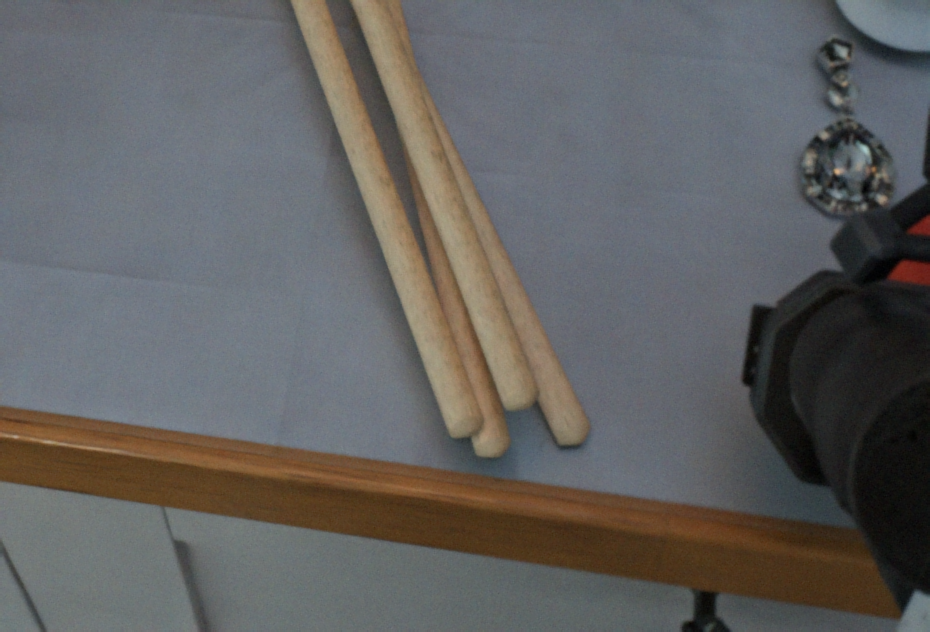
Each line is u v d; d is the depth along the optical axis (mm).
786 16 611
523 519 523
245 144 609
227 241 587
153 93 628
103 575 716
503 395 495
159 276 582
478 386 516
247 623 750
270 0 646
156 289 580
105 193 605
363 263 575
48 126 625
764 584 524
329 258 578
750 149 581
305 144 606
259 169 602
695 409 530
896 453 246
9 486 657
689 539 510
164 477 557
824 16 608
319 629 736
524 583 626
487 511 524
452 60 619
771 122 586
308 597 708
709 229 565
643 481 519
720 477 517
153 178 606
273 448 541
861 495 248
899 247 319
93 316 577
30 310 581
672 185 577
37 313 580
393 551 628
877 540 247
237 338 565
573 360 545
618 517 514
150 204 600
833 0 612
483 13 629
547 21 623
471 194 569
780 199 568
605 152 588
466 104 607
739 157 580
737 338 542
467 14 630
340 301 568
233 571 702
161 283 581
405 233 542
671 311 550
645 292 555
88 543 689
